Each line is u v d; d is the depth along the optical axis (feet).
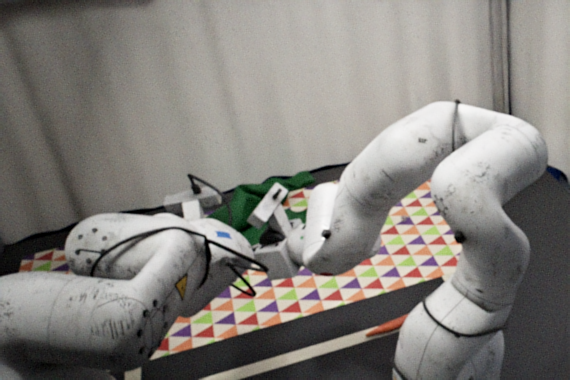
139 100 5.774
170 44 5.669
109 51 5.490
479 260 2.619
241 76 6.046
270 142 6.474
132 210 6.582
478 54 6.883
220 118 6.145
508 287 2.763
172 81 5.835
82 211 5.969
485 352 3.122
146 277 2.108
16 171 5.629
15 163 5.593
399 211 6.038
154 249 2.284
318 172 6.685
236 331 4.793
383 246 5.604
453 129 2.854
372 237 3.189
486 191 2.496
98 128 5.767
